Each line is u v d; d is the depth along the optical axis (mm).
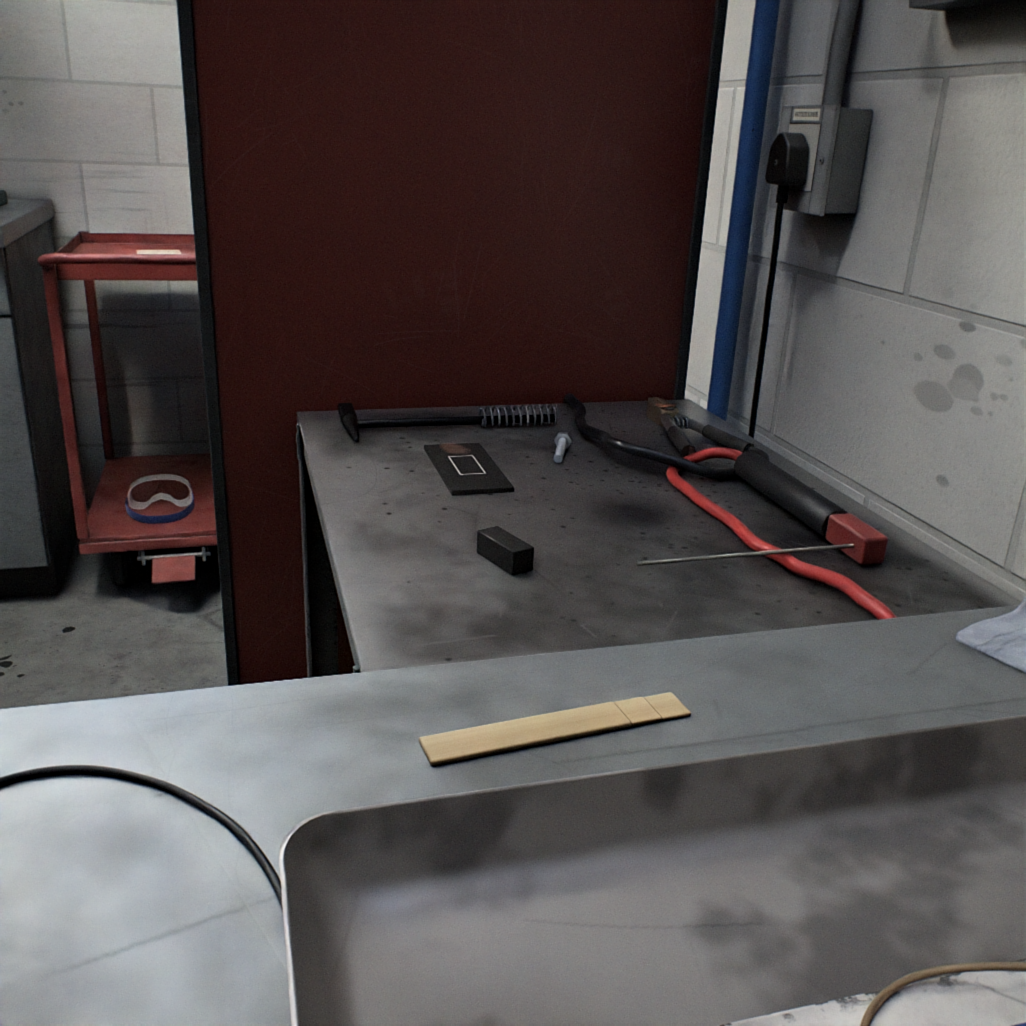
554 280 1187
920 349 923
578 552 791
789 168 996
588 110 1124
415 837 322
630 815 343
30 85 2543
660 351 1259
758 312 1204
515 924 311
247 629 1248
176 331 2863
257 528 1202
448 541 801
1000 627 520
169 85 2628
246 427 1152
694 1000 287
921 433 928
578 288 1199
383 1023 275
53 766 373
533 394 1234
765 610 708
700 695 447
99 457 2936
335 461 975
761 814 356
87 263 2016
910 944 310
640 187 1173
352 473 944
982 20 823
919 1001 278
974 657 492
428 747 396
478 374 1205
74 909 312
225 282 1087
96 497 2553
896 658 487
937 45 877
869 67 970
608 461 1013
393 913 313
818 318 1081
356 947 300
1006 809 376
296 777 379
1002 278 819
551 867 332
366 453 1003
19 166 2604
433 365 1185
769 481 908
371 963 294
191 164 1031
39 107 2567
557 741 408
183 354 2892
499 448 1038
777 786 358
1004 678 474
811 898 327
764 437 1208
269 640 1261
